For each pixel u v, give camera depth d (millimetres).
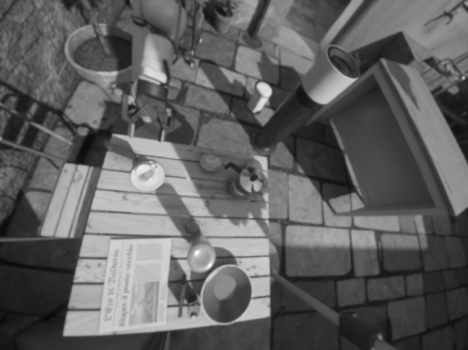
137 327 440
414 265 1831
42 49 927
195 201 602
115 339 603
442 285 1901
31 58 876
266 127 1353
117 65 1037
